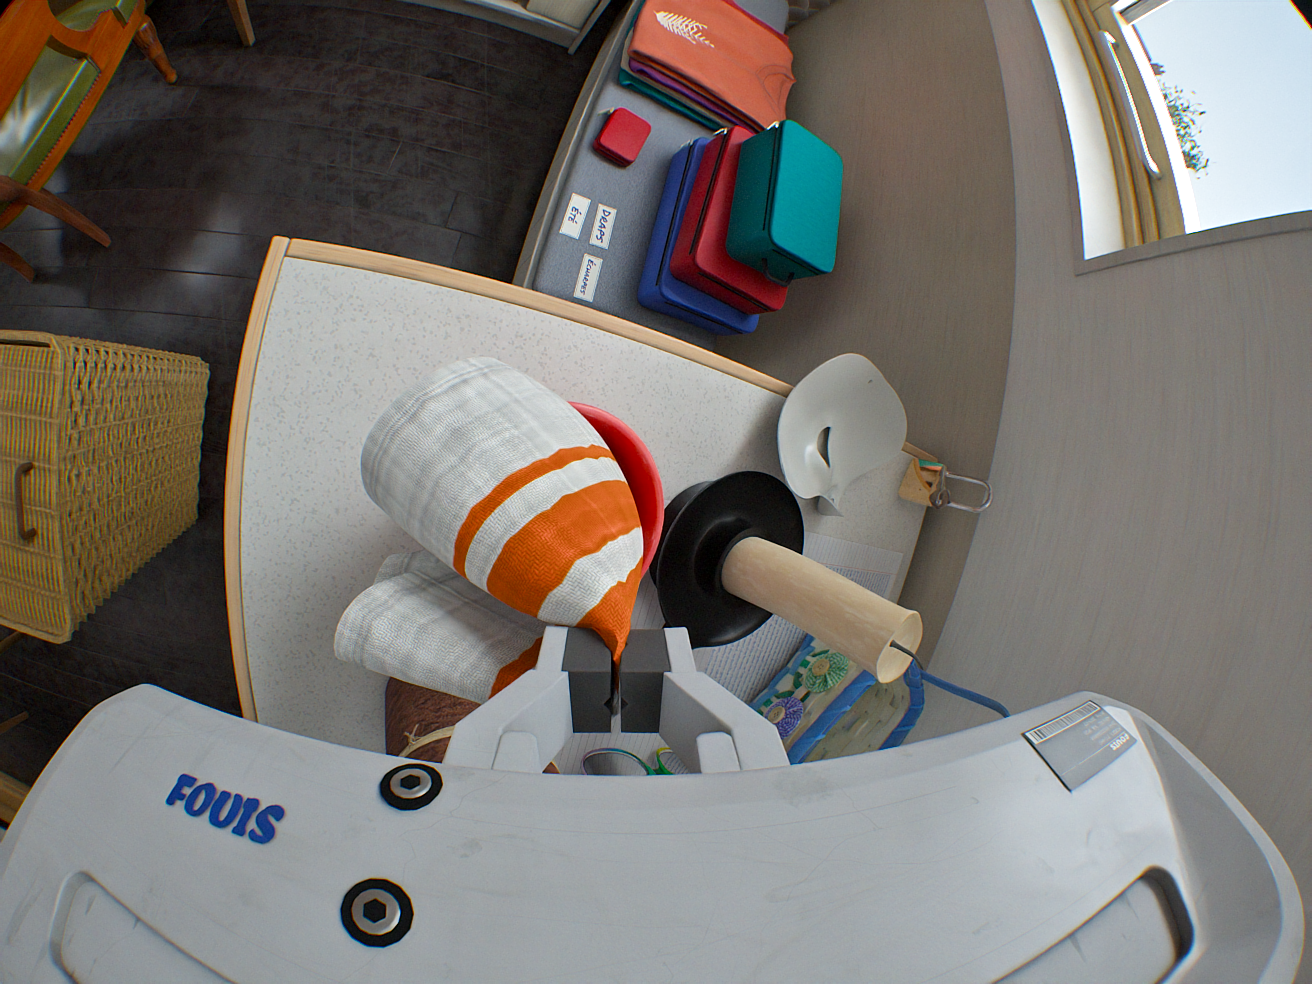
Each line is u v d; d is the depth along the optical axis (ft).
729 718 0.233
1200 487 0.621
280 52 1.615
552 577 0.331
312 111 2.042
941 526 1.735
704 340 2.608
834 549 1.472
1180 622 0.630
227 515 0.627
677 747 0.276
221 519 2.580
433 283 0.734
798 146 1.579
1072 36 0.793
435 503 0.383
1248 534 0.449
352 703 0.827
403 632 0.356
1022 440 1.392
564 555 0.344
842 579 0.809
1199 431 0.626
